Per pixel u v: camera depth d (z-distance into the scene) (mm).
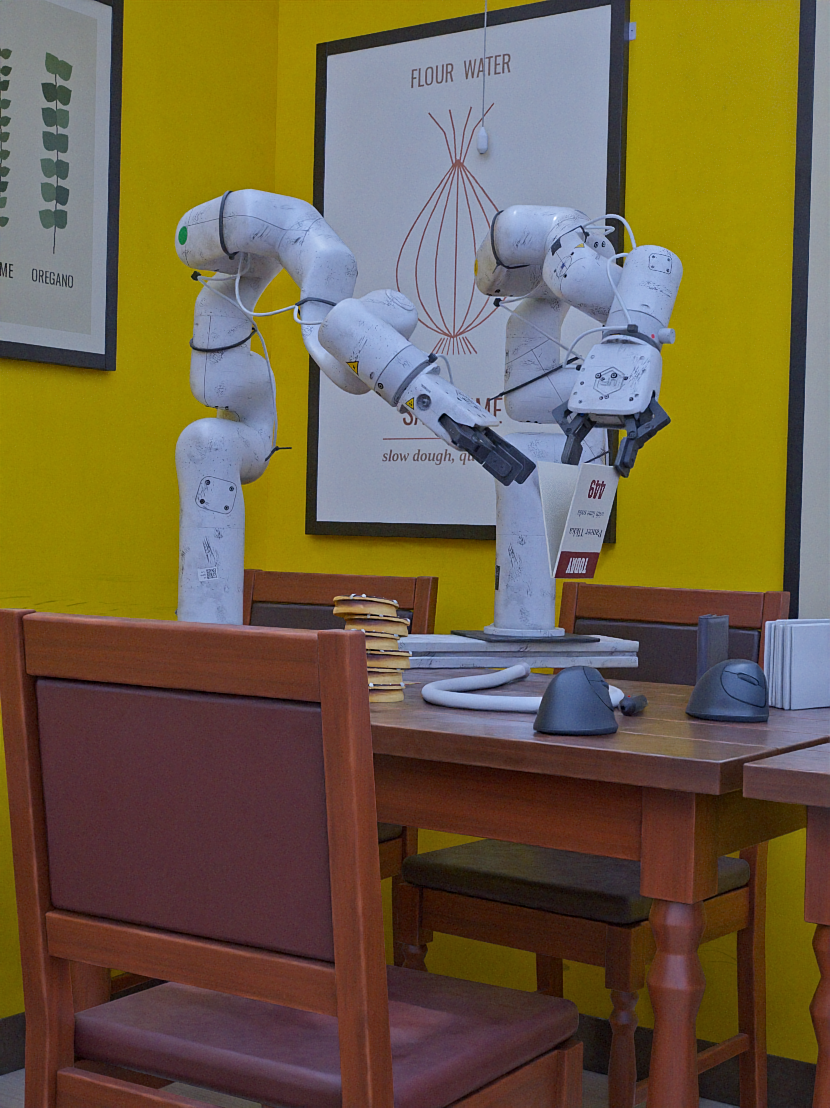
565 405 2080
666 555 2903
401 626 2004
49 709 1616
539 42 3025
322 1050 1616
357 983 1445
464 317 3120
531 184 3035
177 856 1553
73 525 2990
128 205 3077
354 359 2028
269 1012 1737
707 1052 2554
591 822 1683
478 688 2163
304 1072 1556
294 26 3382
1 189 2805
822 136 2716
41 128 2872
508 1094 1691
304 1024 1698
